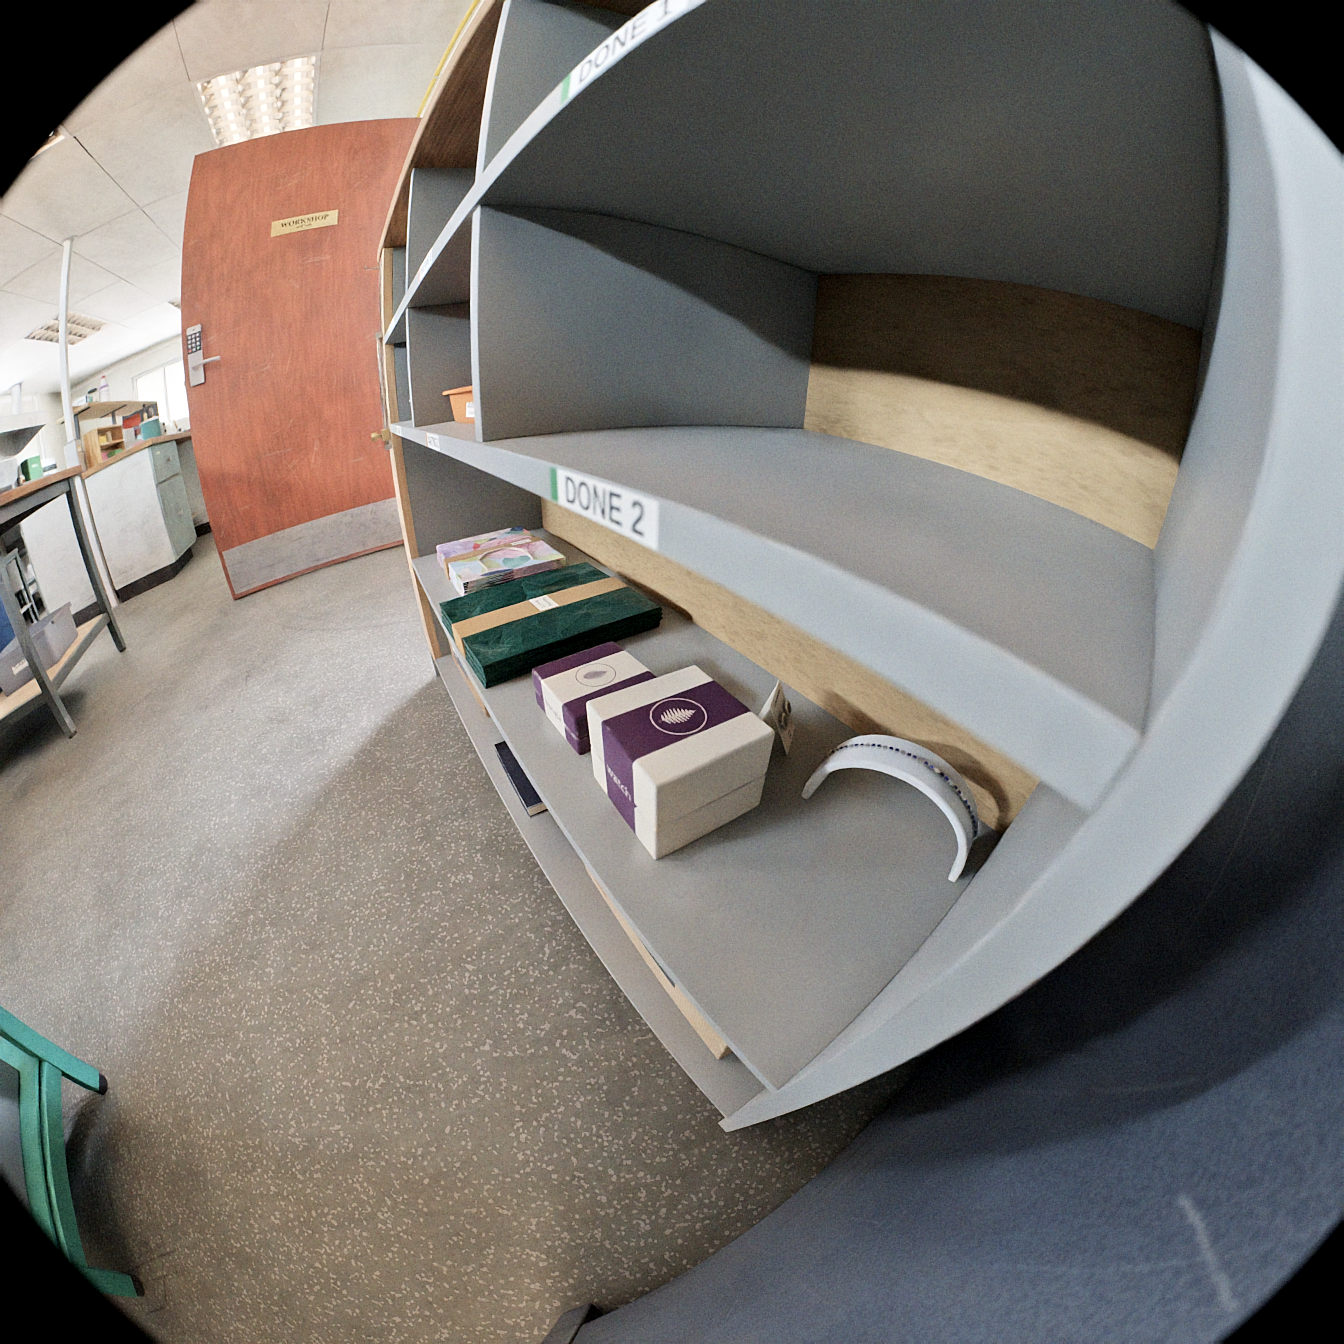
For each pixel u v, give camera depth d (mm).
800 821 371
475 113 185
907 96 57
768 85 67
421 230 313
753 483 144
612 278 226
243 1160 205
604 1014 503
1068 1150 82
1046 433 230
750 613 541
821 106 75
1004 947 73
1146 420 170
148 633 1216
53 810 456
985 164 81
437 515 810
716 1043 373
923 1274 71
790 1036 231
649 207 186
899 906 305
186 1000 344
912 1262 83
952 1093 237
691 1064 387
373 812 721
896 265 236
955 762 380
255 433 1192
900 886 319
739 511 112
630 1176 337
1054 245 121
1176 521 110
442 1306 153
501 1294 188
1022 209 102
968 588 83
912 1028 101
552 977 537
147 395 2584
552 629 545
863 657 85
